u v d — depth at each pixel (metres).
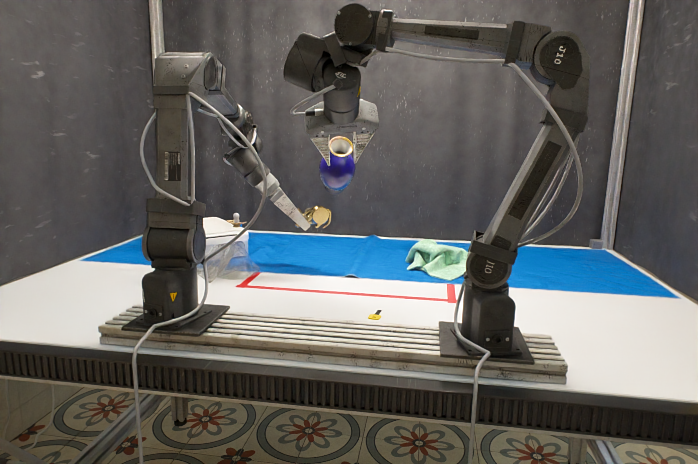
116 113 1.469
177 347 0.789
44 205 1.208
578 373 0.740
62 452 1.707
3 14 1.069
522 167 0.694
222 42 1.624
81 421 1.887
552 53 0.630
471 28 0.668
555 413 0.672
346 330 0.805
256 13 1.588
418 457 1.717
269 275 1.205
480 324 0.704
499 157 1.562
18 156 1.127
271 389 0.731
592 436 0.712
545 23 1.467
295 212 1.147
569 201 1.558
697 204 1.085
